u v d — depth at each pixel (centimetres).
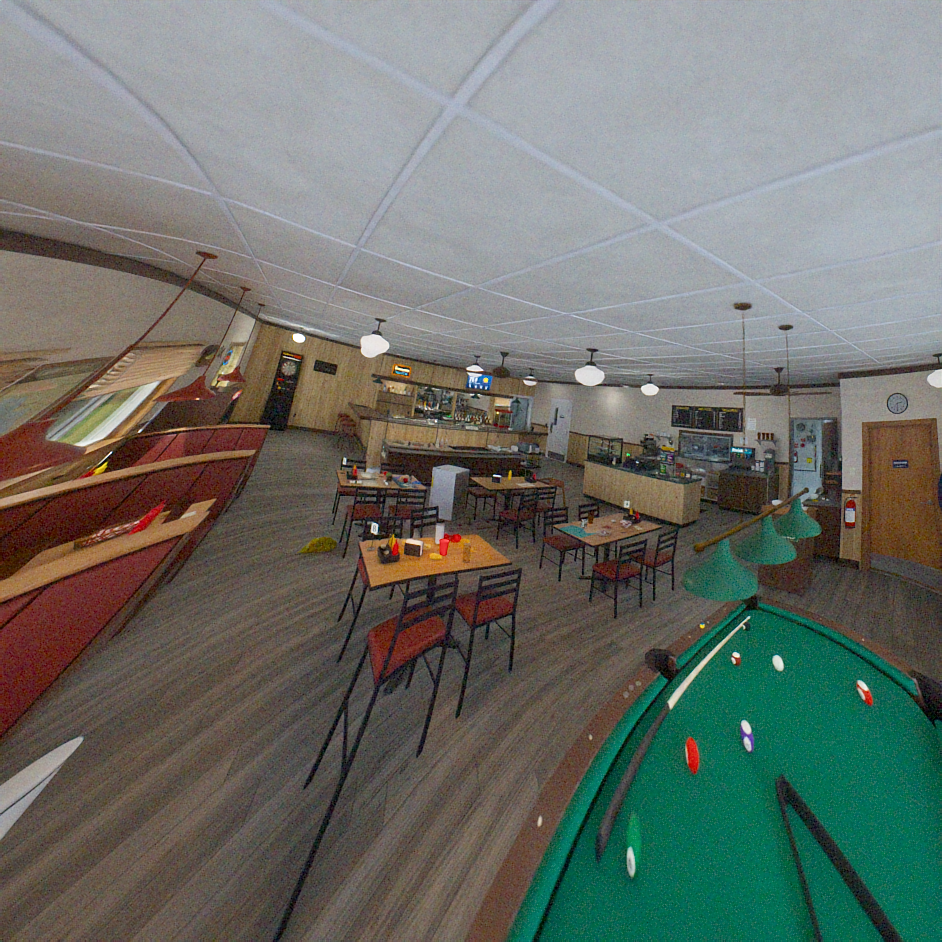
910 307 167.1
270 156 78.9
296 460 562.5
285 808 164.1
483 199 97.4
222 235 145.3
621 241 117.0
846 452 449.8
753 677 147.2
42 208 128.0
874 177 74.2
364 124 68.6
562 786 106.6
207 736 188.9
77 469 322.2
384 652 172.7
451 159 80.5
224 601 255.5
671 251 121.5
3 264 170.8
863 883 104.4
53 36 50.5
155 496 273.8
